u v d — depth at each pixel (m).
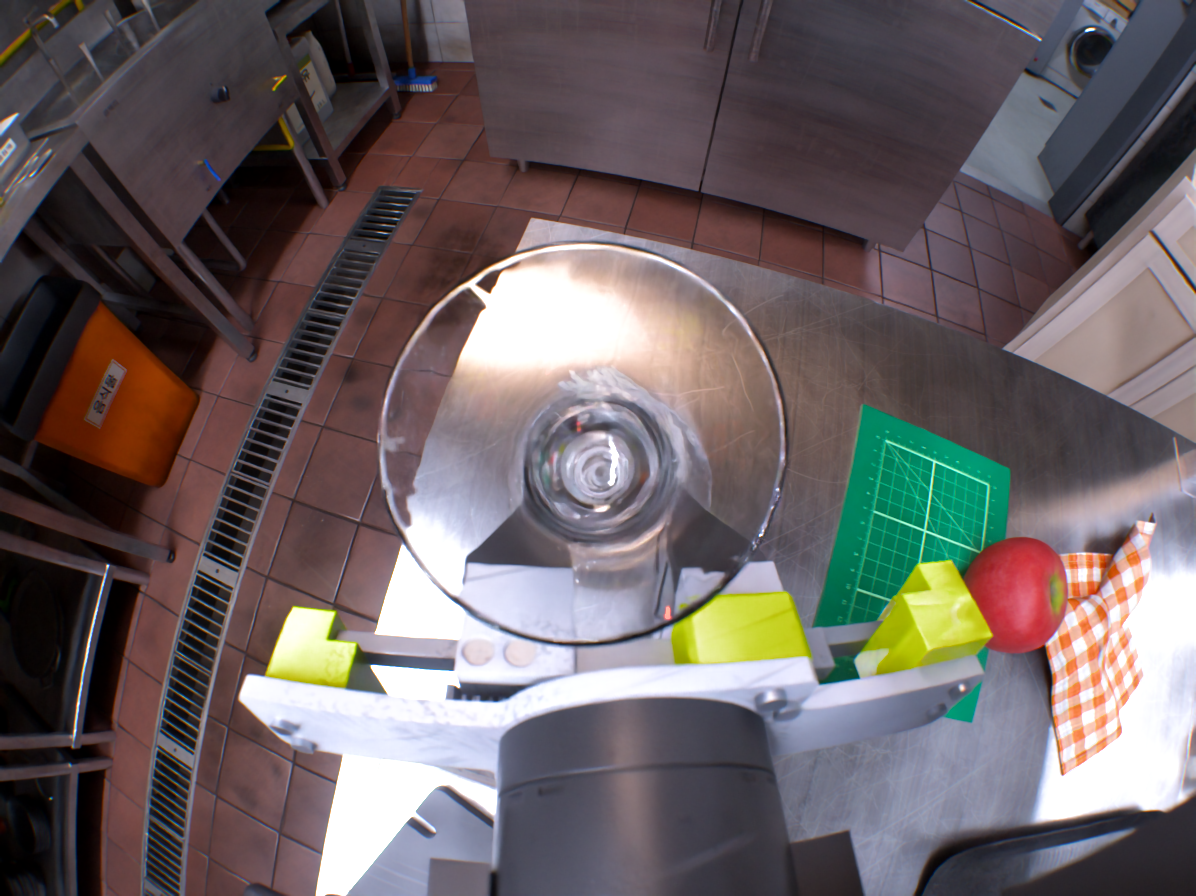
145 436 1.026
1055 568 0.218
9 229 0.429
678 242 1.442
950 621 0.094
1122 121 1.128
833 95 0.946
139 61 0.574
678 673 0.080
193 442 1.181
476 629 0.096
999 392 0.332
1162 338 0.746
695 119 1.123
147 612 1.007
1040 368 0.343
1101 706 0.228
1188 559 0.283
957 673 0.092
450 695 0.109
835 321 0.345
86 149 0.572
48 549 0.697
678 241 1.444
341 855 0.214
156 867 0.743
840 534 0.288
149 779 0.841
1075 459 0.315
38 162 0.455
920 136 0.955
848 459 0.309
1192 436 0.748
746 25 0.851
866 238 1.312
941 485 0.300
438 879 0.062
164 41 0.605
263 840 0.834
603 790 0.066
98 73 0.571
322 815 0.879
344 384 1.253
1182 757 0.216
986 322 1.405
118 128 0.607
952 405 0.326
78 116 0.508
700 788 0.066
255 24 0.816
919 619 0.095
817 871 0.064
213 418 1.209
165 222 0.832
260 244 1.431
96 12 0.635
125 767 0.841
